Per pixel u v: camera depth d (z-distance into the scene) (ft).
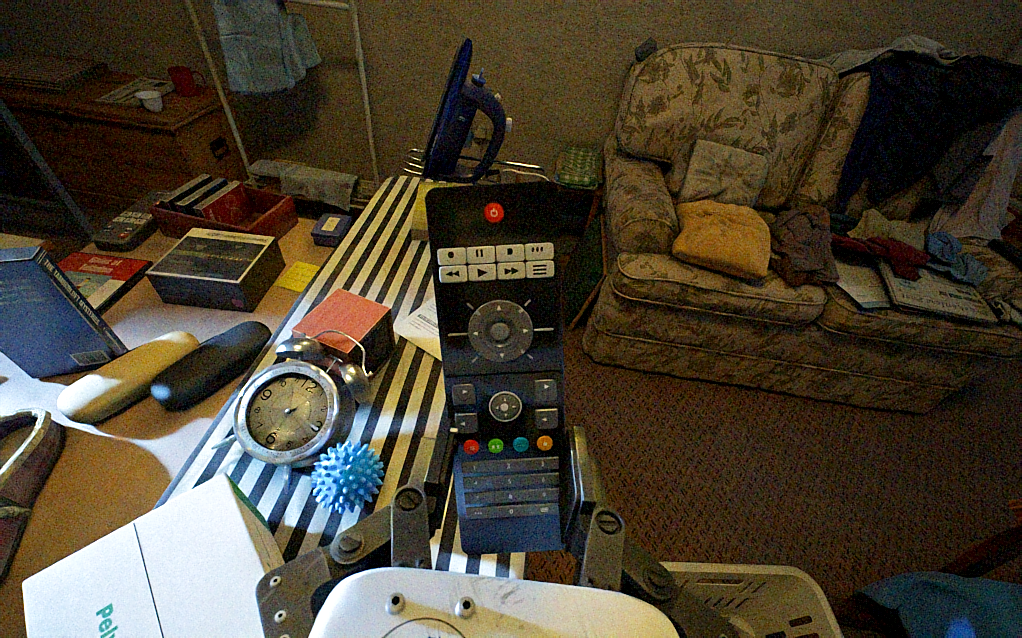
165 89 5.934
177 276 2.087
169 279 2.098
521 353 0.556
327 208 7.178
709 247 4.087
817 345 4.614
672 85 4.588
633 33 5.396
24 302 1.595
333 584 0.424
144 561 0.973
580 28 5.429
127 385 1.752
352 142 6.897
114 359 1.859
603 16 5.312
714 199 4.723
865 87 4.508
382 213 2.707
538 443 0.592
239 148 6.394
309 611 0.391
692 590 3.216
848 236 4.855
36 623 0.878
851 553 3.987
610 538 0.467
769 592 3.246
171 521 1.036
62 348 1.775
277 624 0.379
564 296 5.840
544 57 5.707
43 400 1.781
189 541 1.010
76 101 5.476
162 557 0.982
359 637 0.336
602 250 5.336
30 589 0.916
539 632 0.353
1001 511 4.452
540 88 5.982
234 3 4.990
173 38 6.126
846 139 4.742
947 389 4.824
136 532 1.011
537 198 0.508
